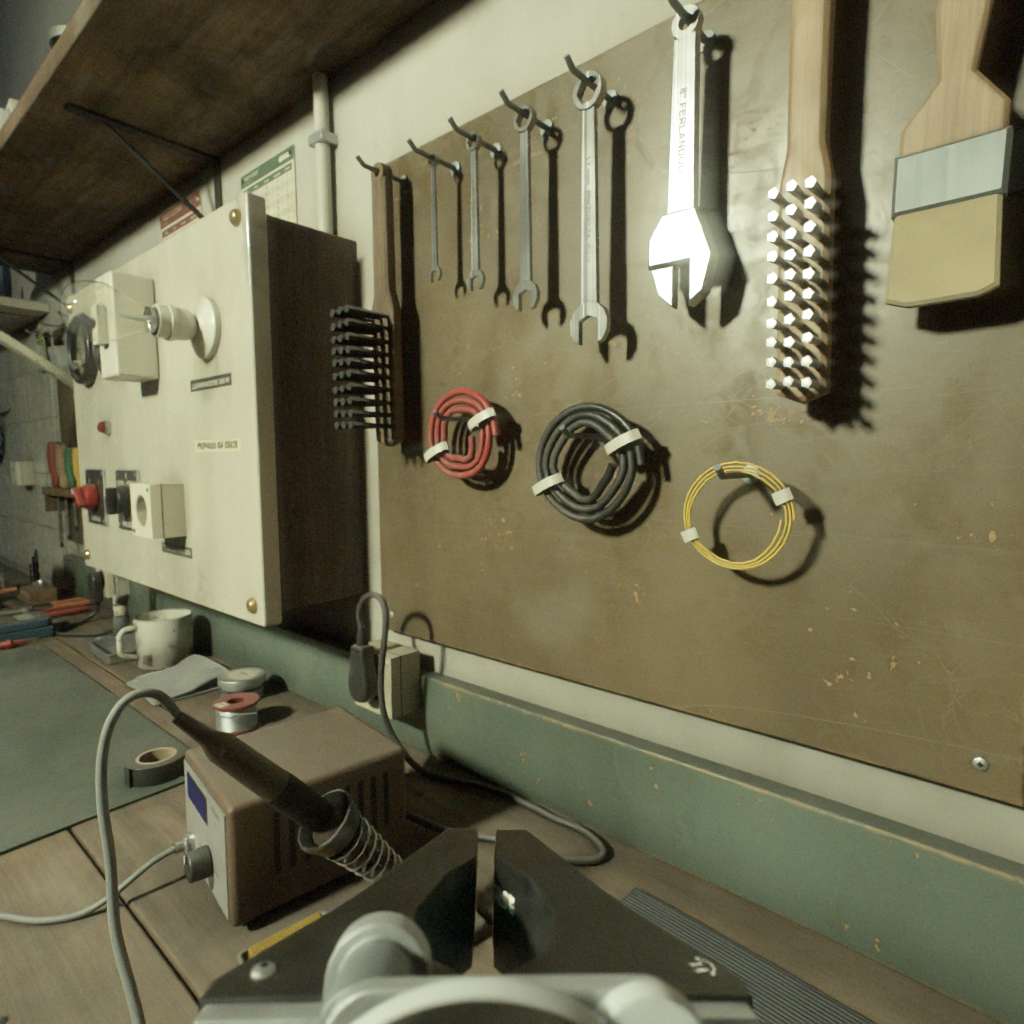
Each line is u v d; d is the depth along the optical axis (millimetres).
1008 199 345
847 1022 366
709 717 481
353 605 812
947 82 331
